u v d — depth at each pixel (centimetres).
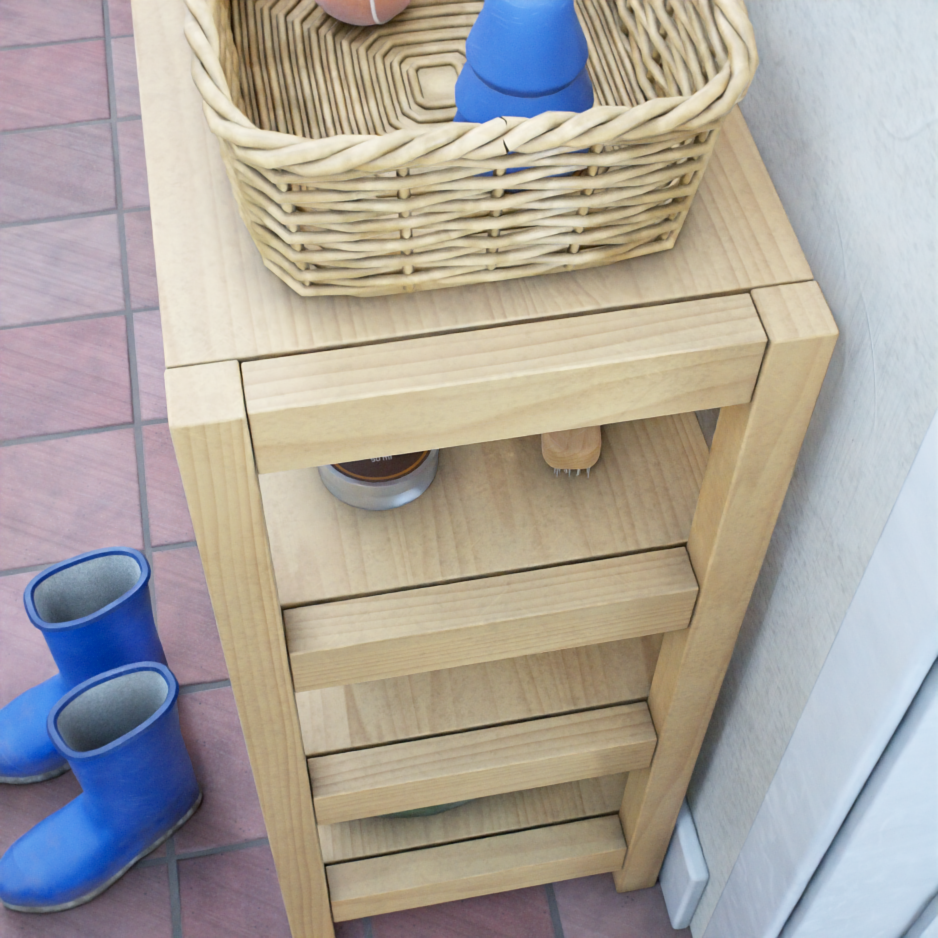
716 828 111.5
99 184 175.1
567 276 70.0
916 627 66.2
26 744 128.2
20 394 156.7
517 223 65.2
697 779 115.0
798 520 83.7
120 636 121.3
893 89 63.9
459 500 89.1
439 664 87.3
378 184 61.3
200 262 70.2
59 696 128.8
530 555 87.0
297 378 66.3
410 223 63.8
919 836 84.8
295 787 96.7
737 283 70.0
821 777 81.9
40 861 122.1
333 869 117.0
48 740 128.3
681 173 65.1
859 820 81.2
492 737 102.0
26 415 155.1
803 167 75.4
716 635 90.7
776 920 95.6
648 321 68.6
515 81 66.3
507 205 63.8
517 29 65.0
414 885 116.3
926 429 65.5
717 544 81.8
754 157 75.0
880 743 74.3
